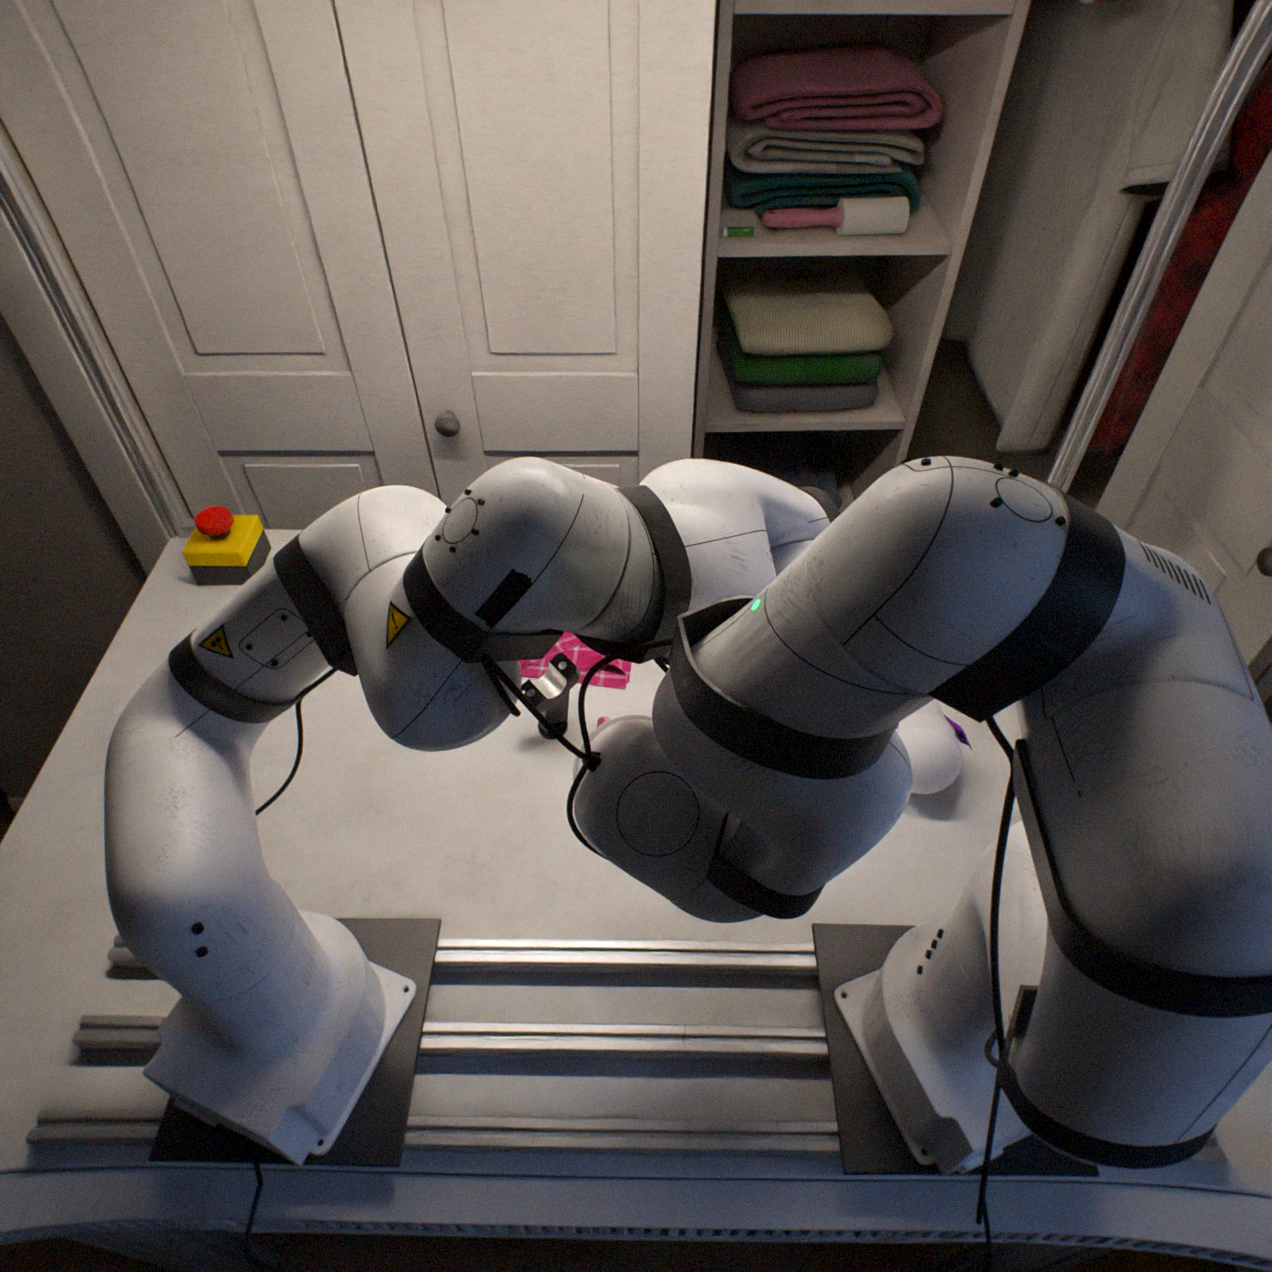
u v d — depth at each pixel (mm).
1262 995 254
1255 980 250
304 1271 1322
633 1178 627
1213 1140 624
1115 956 264
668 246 1008
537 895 769
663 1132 629
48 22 855
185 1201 617
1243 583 1042
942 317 1424
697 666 371
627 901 765
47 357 1039
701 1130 627
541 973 723
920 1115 586
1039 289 1343
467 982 719
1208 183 1097
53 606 1372
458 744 439
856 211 1322
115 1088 665
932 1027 587
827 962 703
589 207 979
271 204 975
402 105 900
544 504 381
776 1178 626
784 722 352
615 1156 634
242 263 1024
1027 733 326
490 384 1137
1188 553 1142
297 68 874
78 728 897
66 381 1063
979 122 1232
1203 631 304
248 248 1011
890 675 318
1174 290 1181
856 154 1359
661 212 980
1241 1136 641
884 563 300
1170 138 1013
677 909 760
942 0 1108
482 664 401
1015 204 1423
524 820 820
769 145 1381
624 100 905
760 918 754
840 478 1975
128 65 874
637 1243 1345
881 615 306
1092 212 1156
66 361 1043
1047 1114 369
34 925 753
